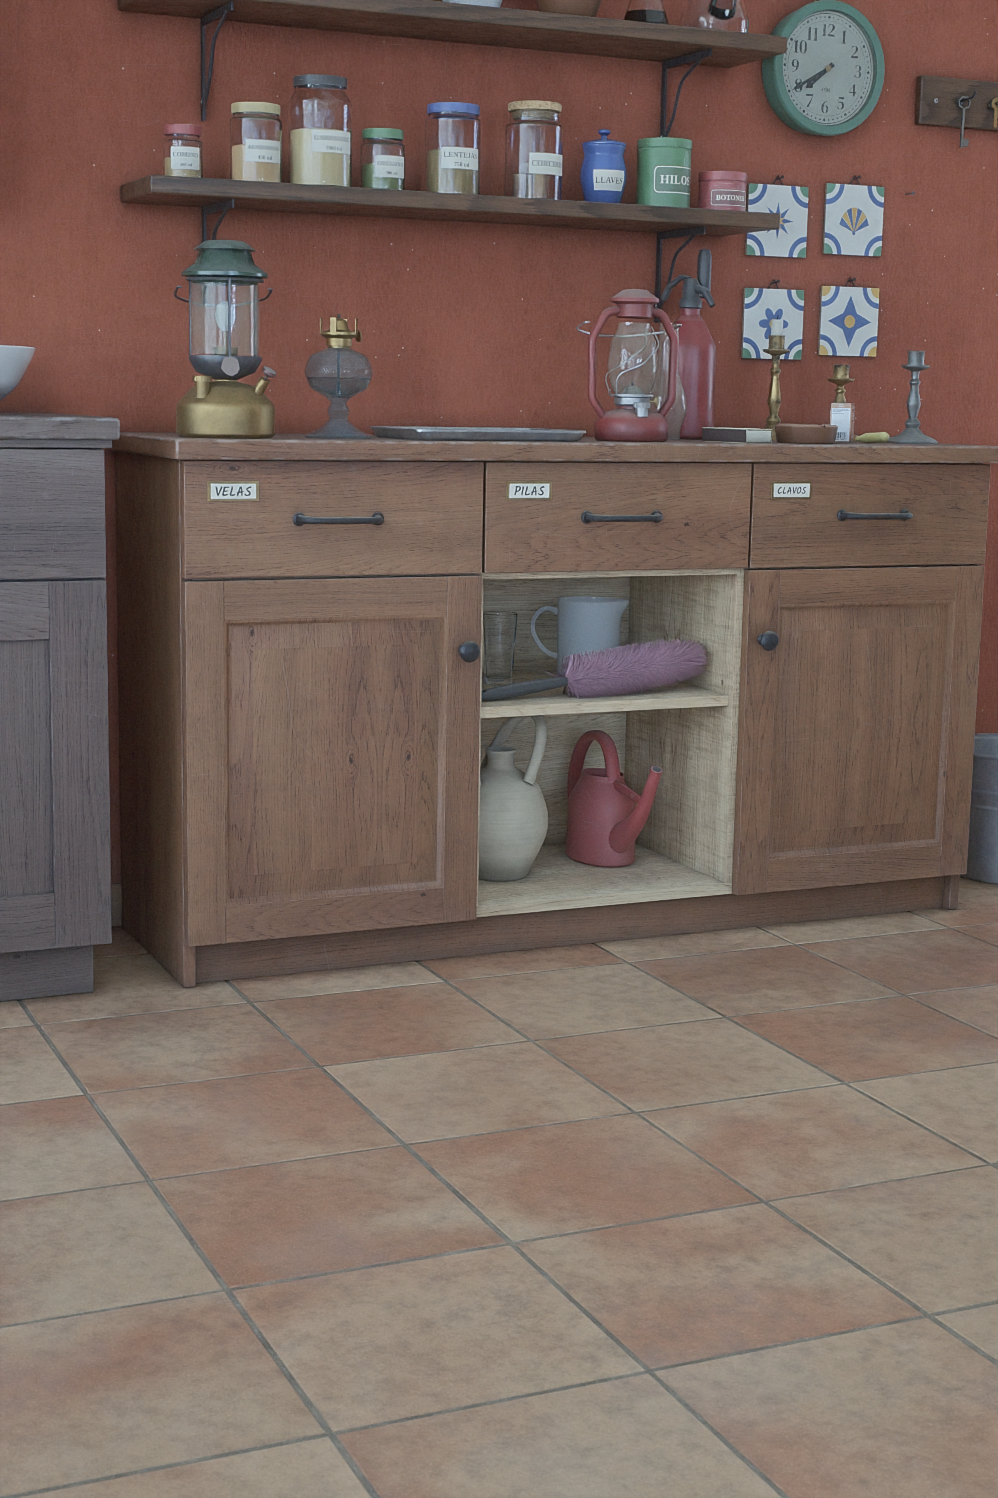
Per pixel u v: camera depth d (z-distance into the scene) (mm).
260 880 3220
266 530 3126
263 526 3123
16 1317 2071
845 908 3733
